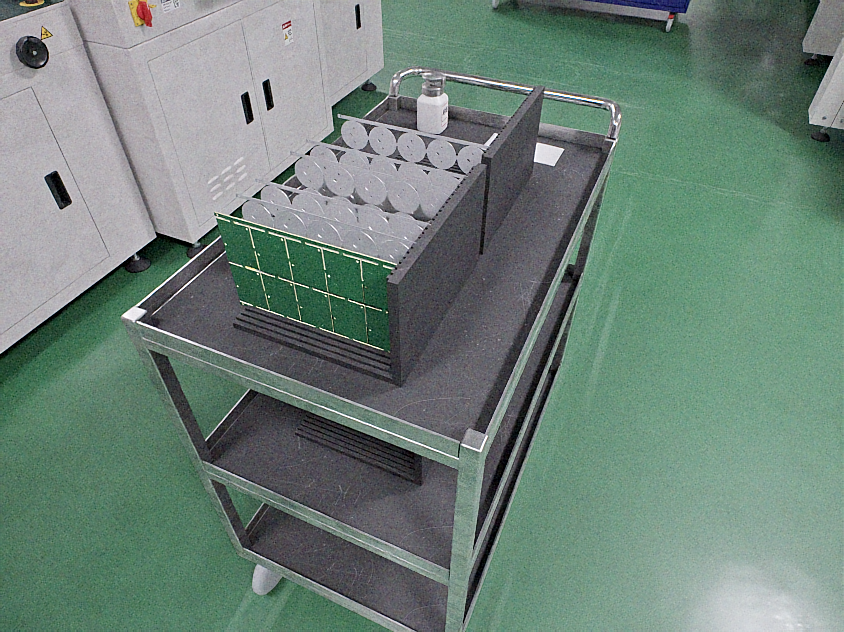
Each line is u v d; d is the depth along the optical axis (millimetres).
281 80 2300
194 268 847
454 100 3294
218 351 709
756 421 1682
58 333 1917
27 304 1736
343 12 2824
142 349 782
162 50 1742
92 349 1866
